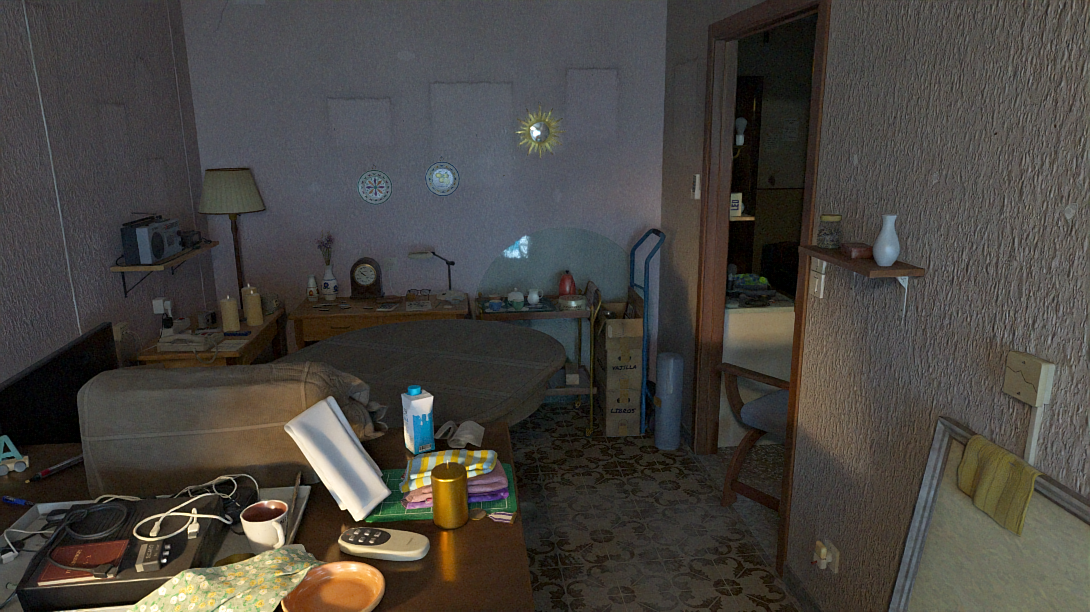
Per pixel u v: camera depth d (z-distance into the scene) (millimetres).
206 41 3860
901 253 1926
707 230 3495
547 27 4010
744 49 6679
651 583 2721
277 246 4152
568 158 4193
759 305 3726
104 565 1119
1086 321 1353
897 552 1992
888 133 1966
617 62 4091
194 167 3915
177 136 3700
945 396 1766
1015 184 1516
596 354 4206
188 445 1447
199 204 3969
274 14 3860
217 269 4151
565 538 3027
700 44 3497
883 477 2048
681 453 3803
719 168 3418
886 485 2035
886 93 1969
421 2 3917
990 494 1544
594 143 4187
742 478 3525
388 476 1588
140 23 3319
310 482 1540
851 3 2130
